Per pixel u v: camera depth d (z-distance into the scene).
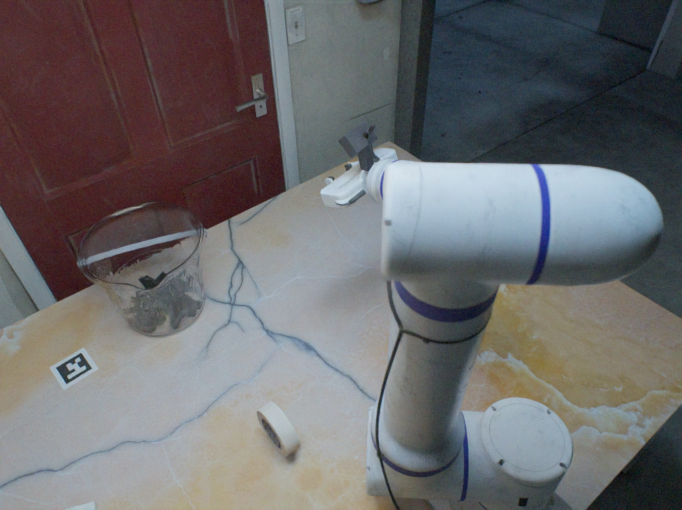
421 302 0.574
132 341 1.485
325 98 2.037
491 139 3.426
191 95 1.707
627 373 1.368
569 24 4.642
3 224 1.559
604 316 1.498
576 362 1.395
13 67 1.371
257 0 1.659
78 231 1.742
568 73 4.018
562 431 0.948
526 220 0.488
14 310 1.746
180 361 1.434
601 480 1.180
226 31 1.664
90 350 1.468
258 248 1.734
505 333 1.467
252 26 1.697
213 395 1.358
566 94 3.799
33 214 1.610
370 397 1.341
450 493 0.948
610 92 3.799
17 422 1.322
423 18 1.964
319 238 1.759
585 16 4.752
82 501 1.182
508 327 1.481
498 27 4.645
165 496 1.183
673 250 2.678
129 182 1.741
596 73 4.004
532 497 0.934
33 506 1.177
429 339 0.615
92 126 1.573
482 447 0.938
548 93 3.817
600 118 3.562
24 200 1.570
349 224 1.804
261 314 1.540
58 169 1.584
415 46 2.038
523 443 0.934
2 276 1.658
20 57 1.368
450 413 0.774
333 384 1.370
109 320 1.541
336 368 1.404
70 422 1.317
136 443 1.273
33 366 1.437
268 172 2.073
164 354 1.451
